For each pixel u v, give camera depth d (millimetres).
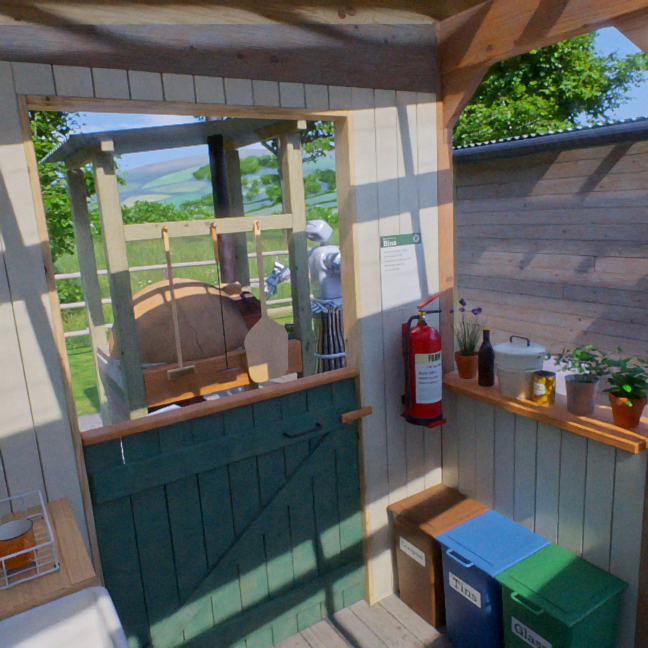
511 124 12532
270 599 2112
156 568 1840
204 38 1645
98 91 1513
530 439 2043
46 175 10077
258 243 3082
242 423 1935
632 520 1753
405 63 2053
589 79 12423
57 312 1535
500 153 4369
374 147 2033
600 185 4016
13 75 1403
